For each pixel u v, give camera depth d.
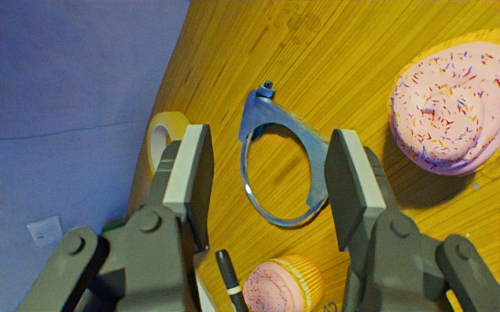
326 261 0.223
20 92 0.238
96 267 0.056
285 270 0.213
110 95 0.311
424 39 0.112
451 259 0.054
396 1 0.115
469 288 0.050
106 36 0.232
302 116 0.194
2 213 0.379
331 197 0.090
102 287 0.061
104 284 0.061
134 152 0.464
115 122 0.366
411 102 0.090
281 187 0.235
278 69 0.192
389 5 0.117
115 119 0.360
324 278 0.230
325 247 0.219
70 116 0.302
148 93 0.348
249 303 0.224
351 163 0.072
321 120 0.183
